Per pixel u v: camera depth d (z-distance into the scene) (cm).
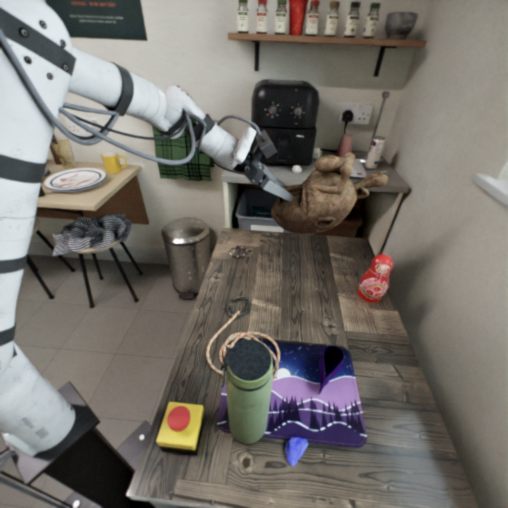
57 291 177.1
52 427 51.8
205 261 166.8
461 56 84.9
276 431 53.7
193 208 171.8
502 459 60.9
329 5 108.6
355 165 119.7
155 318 162.6
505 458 60.2
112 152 145.0
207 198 166.6
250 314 76.9
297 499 46.0
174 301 173.6
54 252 138.2
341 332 73.1
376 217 134.8
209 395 59.0
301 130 107.6
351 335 72.5
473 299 72.8
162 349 146.6
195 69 125.5
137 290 180.1
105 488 73.7
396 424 55.7
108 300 172.5
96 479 68.8
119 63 126.2
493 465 63.1
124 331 154.7
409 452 51.9
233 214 141.0
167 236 152.8
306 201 68.5
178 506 60.2
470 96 79.6
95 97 42.8
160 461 49.5
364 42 100.3
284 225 77.6
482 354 68.5
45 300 170.8
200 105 134.7
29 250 203.5
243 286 85.6
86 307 167.5
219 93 130.8
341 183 63.8
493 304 66.3
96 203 119.3
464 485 48.2
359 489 47.3
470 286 74.2
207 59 122.7
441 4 98.0
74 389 62.7
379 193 133.2
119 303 170.8
